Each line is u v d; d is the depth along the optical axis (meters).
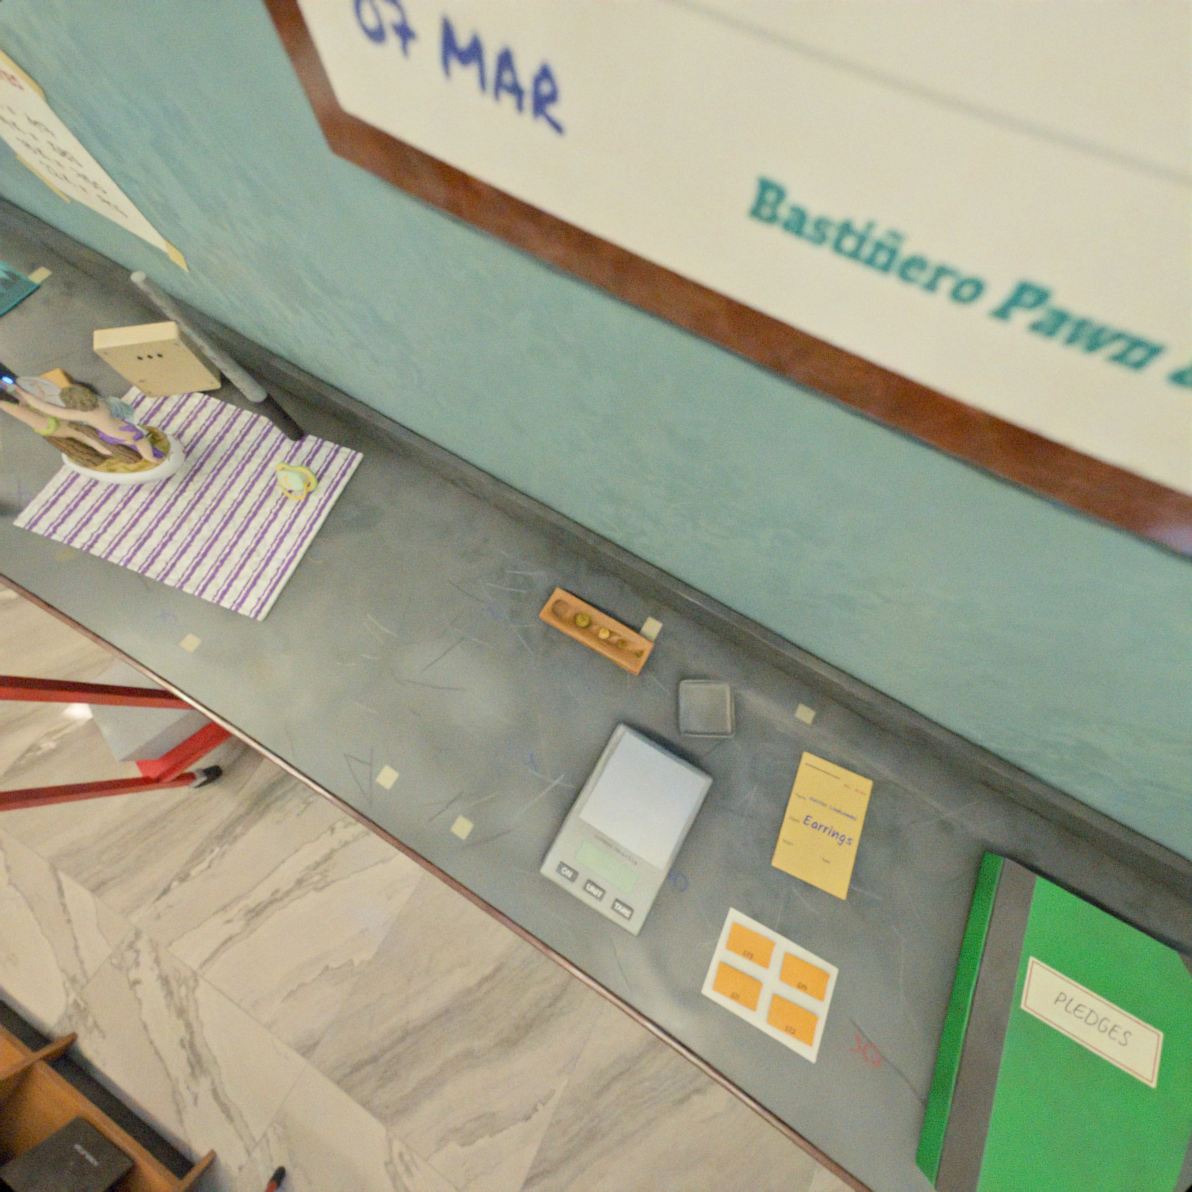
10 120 0.514
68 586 0.651
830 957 0.540
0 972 1.280
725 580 0.529
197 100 0.336
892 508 0.305
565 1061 1.234
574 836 0.541
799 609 0.494
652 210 0.210
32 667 1.502
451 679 0.623
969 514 0.278
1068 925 0.531
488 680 0.624
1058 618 0.313
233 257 0.502
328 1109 1.204
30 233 0.770
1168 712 0.337
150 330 0.668
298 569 0.664
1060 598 0.297
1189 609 0.260
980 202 0.155
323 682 0.619
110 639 0.631
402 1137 1.191
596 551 0.619
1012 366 0.188
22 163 0.597
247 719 0.604
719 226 0.201
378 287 0.403
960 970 0.535
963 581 0.328
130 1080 1.219
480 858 0.563
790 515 0.368
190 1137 1.190
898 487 0.288
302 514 0.683
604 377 0.346
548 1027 1.254
